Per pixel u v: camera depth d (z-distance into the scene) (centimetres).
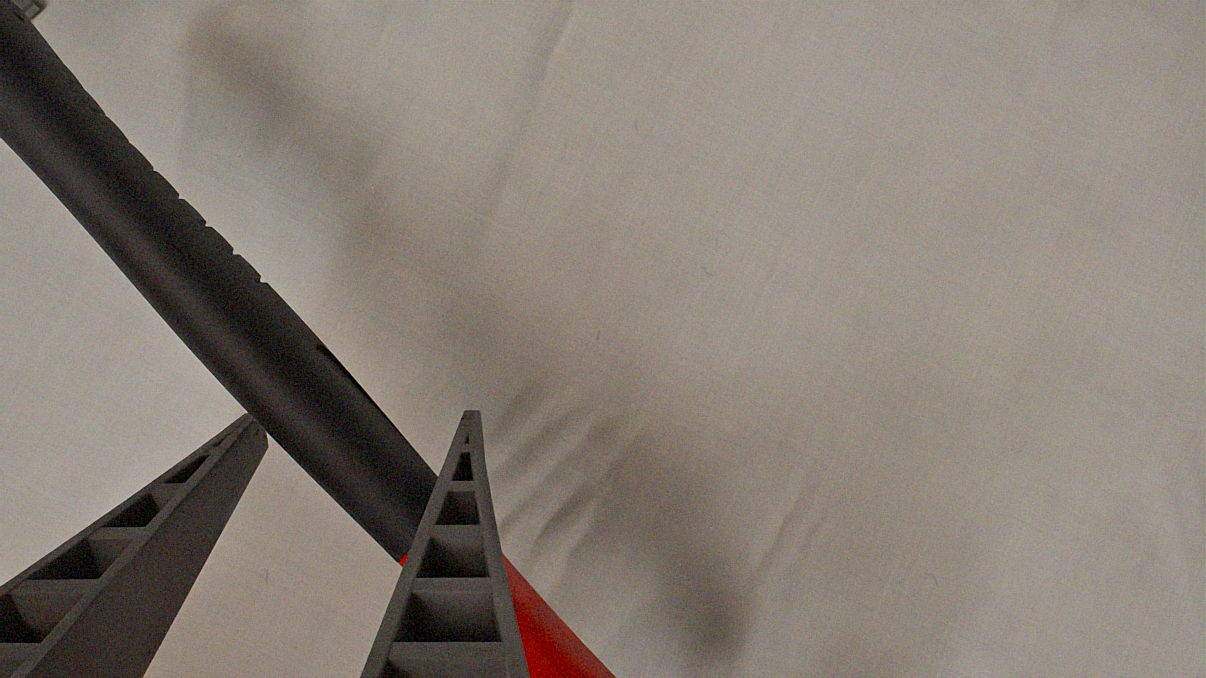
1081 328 31.9
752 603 29.7
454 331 29.9
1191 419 31.8
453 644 13.4
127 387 28.8
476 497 17.4
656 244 30.9
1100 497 31.2
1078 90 33.0
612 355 30.3
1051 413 31.4
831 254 31.4
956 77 32.7
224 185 29.9
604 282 30.6
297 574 28.6
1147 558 31.1
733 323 30.8
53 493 28.2
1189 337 32.2
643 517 29.8
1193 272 32.5
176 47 30.3
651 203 31.1
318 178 30.2
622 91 31.5
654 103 31.5
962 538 30.6
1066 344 31.7
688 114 31.6
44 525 28.1
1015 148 32.5
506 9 31.5
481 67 31.1
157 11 30.4
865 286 31.4
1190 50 33.6
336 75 30.7
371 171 30.3
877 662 29.8
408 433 29.4
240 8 30.6
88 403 28.6
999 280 31.8
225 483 19.3
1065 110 32.9
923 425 31.0
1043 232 32.2
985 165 32.4
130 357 28.9
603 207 30.9
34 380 28.5
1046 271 32.0
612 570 29.5
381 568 28.8
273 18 30.7
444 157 30.6
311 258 29.8
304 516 28.8
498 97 31.1
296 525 28.7
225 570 28.4
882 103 32.3
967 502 30.8
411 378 29.6
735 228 31.3
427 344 29.8
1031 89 32.9
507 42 31.3
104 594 14.9
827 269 31.3
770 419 30.5
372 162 30.4
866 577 30.2
